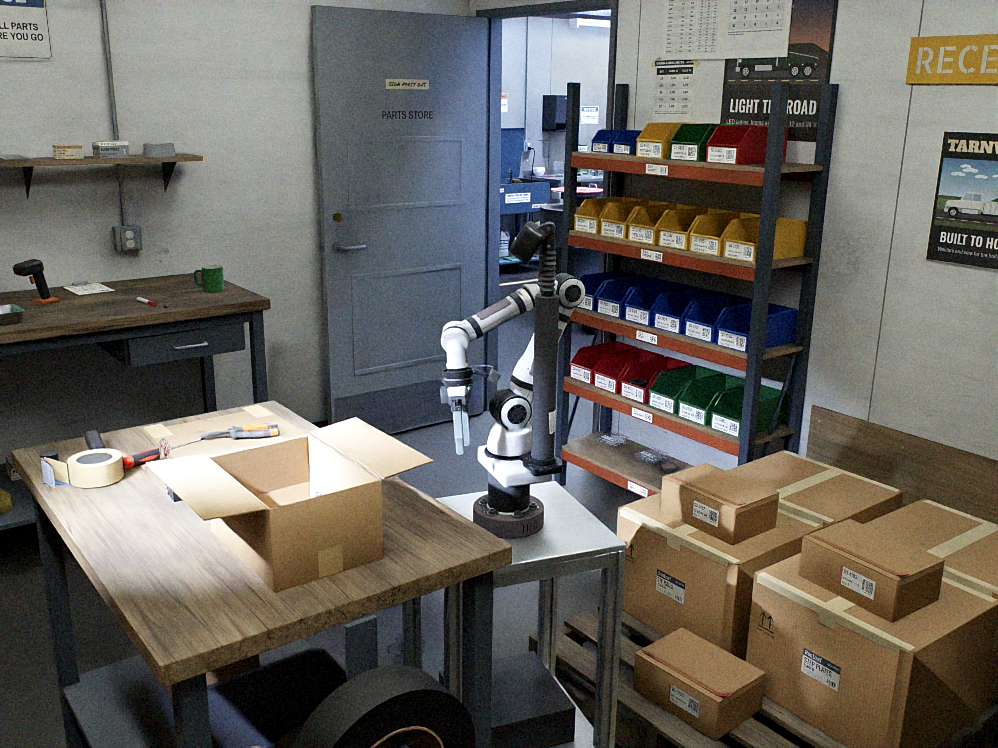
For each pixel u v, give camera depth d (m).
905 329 3.119
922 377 3.098
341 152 4.297
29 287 3.780
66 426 3.995
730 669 2.470
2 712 2.657
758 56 3.396
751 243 3.193
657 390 3.741
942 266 2.984
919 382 3.109
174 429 2.414
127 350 3.436
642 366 3.889
